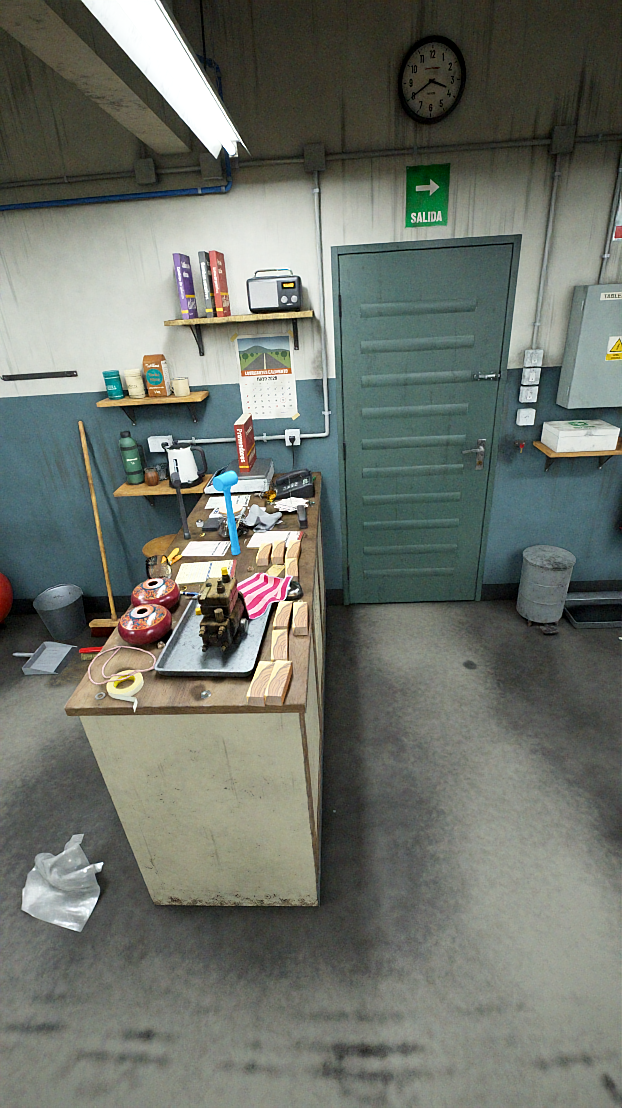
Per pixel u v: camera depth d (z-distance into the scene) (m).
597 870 1.697
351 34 1.959
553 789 1.984
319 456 2.792
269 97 2.060
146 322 2.490
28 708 2.567
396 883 1.702
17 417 2.739
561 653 2.712
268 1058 1.318
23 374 2.624
